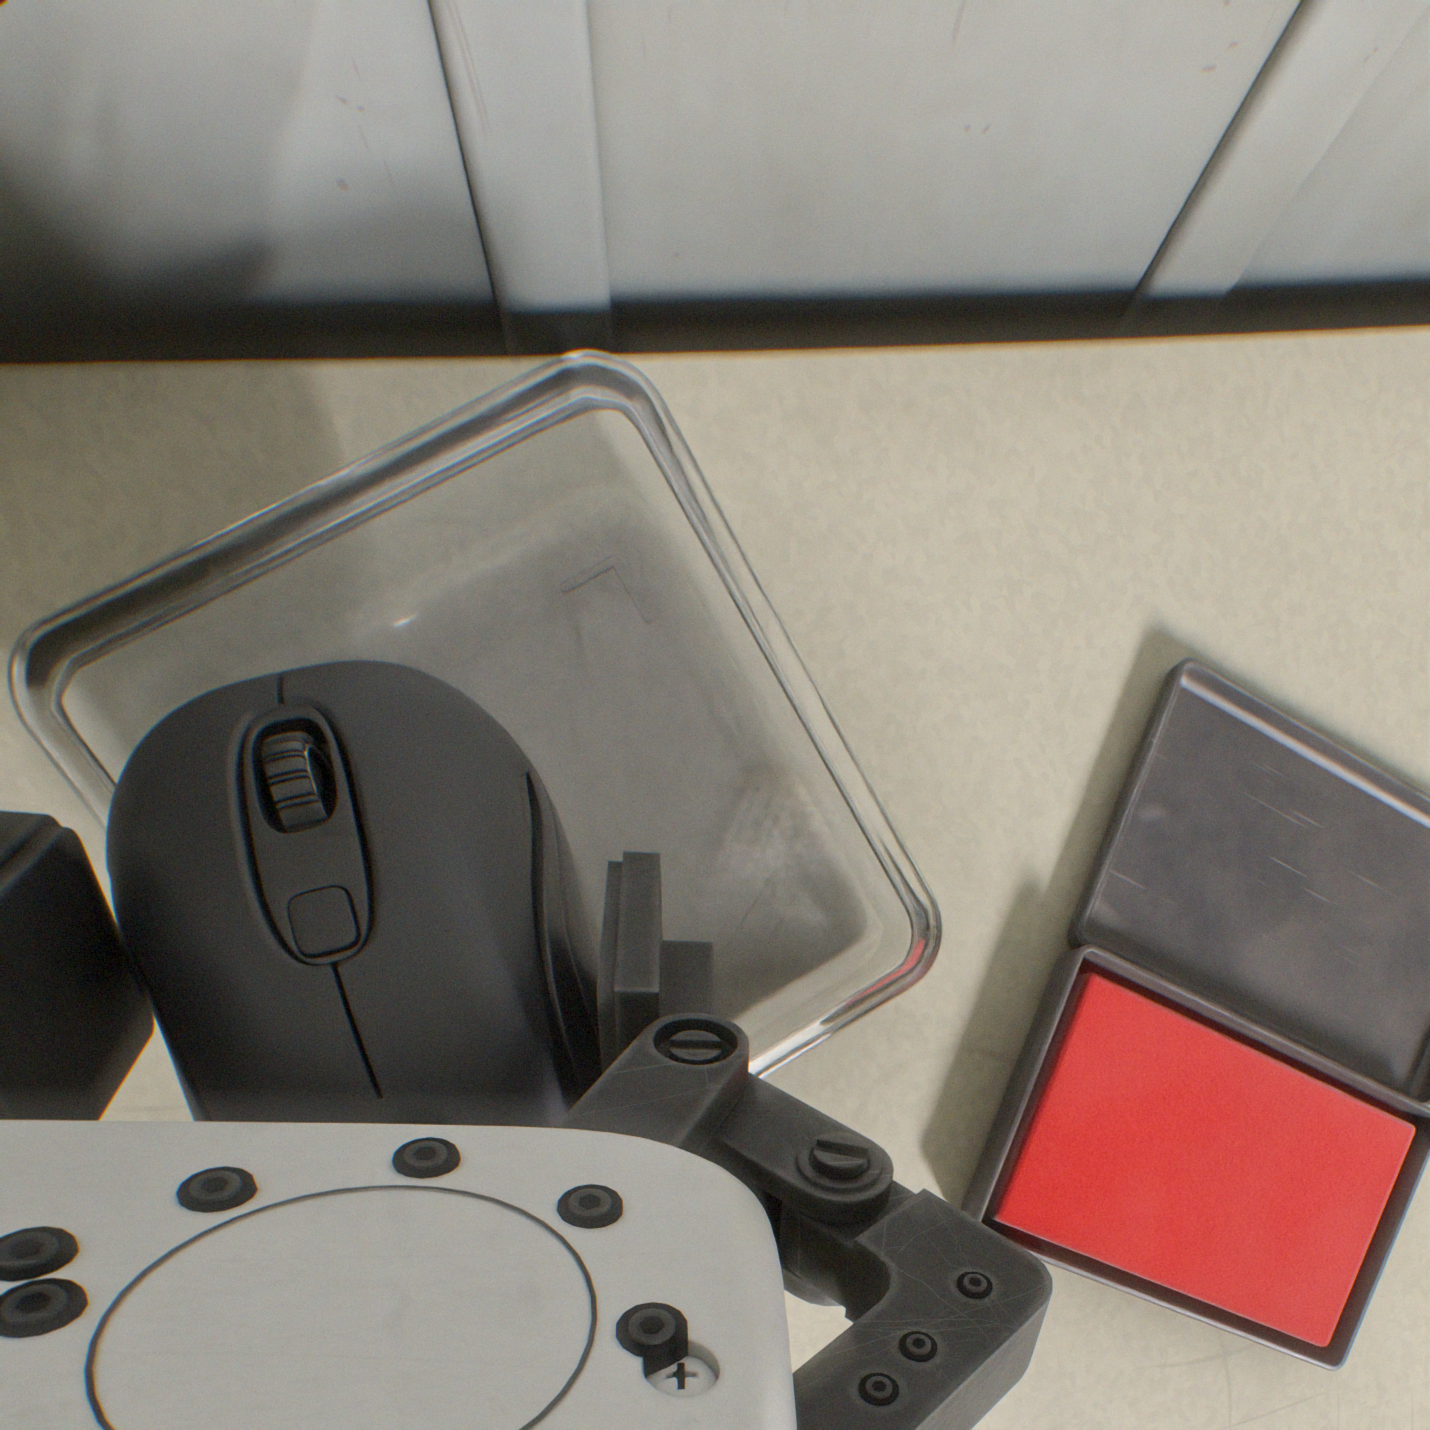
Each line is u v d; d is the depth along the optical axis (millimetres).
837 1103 252
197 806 138
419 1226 80
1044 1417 277
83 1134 85
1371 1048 279
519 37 170
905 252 233
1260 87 206
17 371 197
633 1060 114
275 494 209
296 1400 66
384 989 133
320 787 146
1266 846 264
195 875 135
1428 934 278
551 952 145
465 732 147
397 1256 77
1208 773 257
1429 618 268
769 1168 113
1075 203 228
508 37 170
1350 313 282
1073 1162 253
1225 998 267
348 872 136
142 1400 64
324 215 201
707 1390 76
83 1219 76
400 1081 135
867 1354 99
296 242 206
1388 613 265
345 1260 76
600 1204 85
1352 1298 280
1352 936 273
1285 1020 272
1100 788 255
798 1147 116
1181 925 262
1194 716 254
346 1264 76
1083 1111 252
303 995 132
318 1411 66
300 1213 79
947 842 249
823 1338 260
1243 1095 261
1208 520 251
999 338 267
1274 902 266
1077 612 247
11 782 206
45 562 202
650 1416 71
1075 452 242
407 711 145
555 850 151
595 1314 76
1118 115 209
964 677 244
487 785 144
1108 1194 256
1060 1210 254
